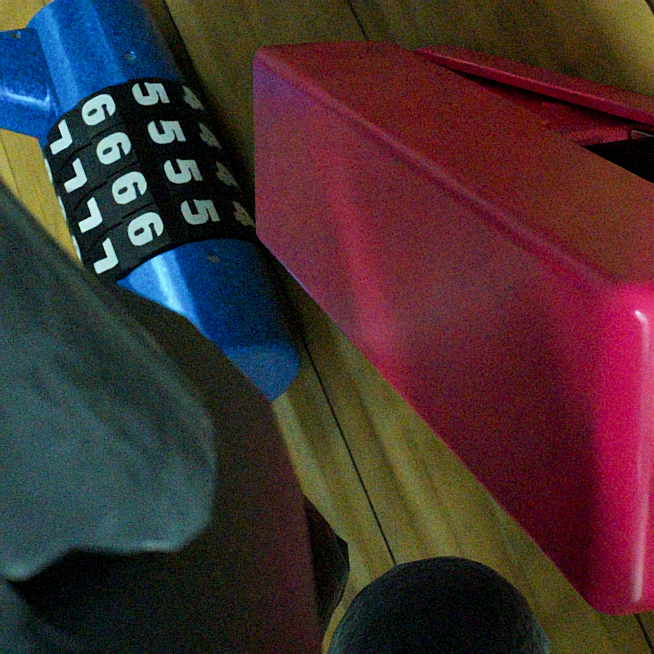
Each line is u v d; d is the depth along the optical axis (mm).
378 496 218
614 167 130
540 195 122
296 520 57
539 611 186
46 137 244
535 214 117
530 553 186
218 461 51
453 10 190
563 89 163
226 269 224
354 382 221
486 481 123
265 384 228
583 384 105
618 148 160
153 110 238
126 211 229
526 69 173
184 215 227
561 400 109
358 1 210
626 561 103
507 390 118
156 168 233
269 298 226
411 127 146
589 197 121
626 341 100
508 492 119
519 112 151
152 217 227
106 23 248
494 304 120
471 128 145
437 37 194
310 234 170
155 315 57
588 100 159
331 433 229
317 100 164
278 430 59
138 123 237
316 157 166
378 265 147
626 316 100
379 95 160
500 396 120
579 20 169
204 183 232
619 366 101
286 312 238
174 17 263
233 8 243
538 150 136
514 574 190
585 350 104
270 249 188
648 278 102
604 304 101
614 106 156
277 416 244
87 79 243
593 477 104
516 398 117
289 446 242
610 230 112
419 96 159
